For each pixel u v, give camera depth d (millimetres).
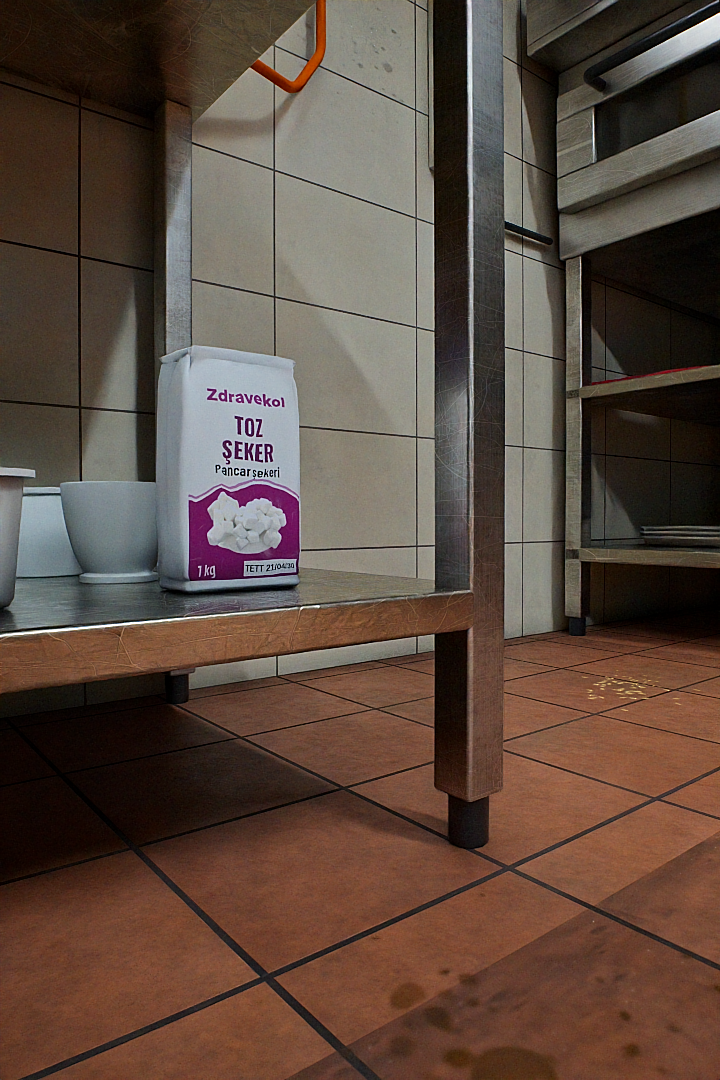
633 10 1295
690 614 1853
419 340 1314
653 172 1292
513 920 443
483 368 524
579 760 741
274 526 524
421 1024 350
